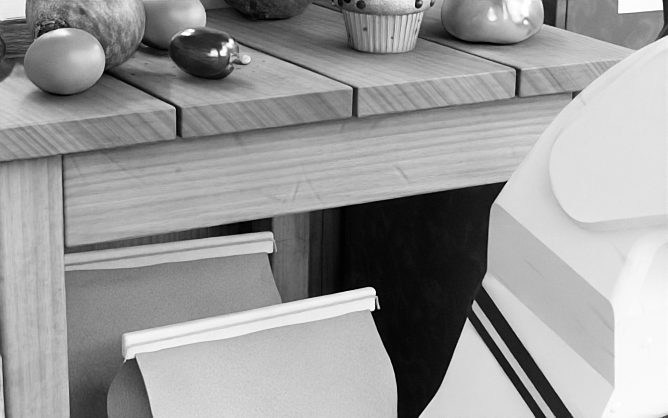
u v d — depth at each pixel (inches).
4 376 40.68
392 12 46.05
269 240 58.70
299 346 51.67
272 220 65.05
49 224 40.20
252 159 42.80
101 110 39.77
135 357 49.21
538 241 32.10
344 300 52.79
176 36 42.98
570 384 33.61
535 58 46.81
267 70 44.44
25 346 40.71
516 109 46.86
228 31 49.59
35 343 40.83
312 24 50.94
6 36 45.29
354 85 43.09
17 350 40.62
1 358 39.10
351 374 52.21
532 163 31.85
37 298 40.54
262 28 50.15
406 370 67.63
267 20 51.43
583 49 48.26
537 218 31.97
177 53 42.80
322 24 50.98
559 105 47.65
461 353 36.51
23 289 40.28
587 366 33.10
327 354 52.04
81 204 40.60
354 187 44.68
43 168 39.73
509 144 47.06
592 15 57.07
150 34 46.09
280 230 65.29
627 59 29.35
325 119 42.60
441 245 64.21
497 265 34.65
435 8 54.16
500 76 45.16
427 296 65.54
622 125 29.14
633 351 31.99
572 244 31.24
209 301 57.31
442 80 44.19
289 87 42.54
